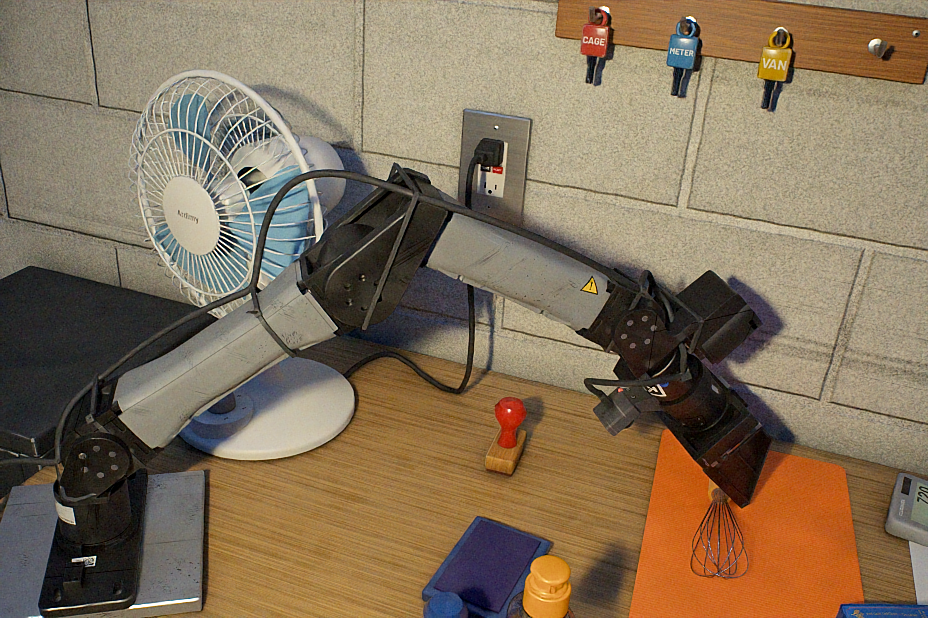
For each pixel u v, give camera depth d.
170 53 1.140
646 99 0.954
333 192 0.947
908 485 0.948
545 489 0.936
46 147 1.279
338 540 0.844
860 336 0.978
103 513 0.759
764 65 0.853
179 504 0.852
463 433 1.019
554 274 0.748
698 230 0.993
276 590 0.781
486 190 1.054
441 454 0.980
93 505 0.750
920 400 0.984
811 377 1.018
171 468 0.926
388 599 0.780
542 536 0.869
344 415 1.004
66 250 1.350
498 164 1.018
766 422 1.061
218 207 0.866
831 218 0.937
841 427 1.030
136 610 0.735
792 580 0.830
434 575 0.794
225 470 0.929
